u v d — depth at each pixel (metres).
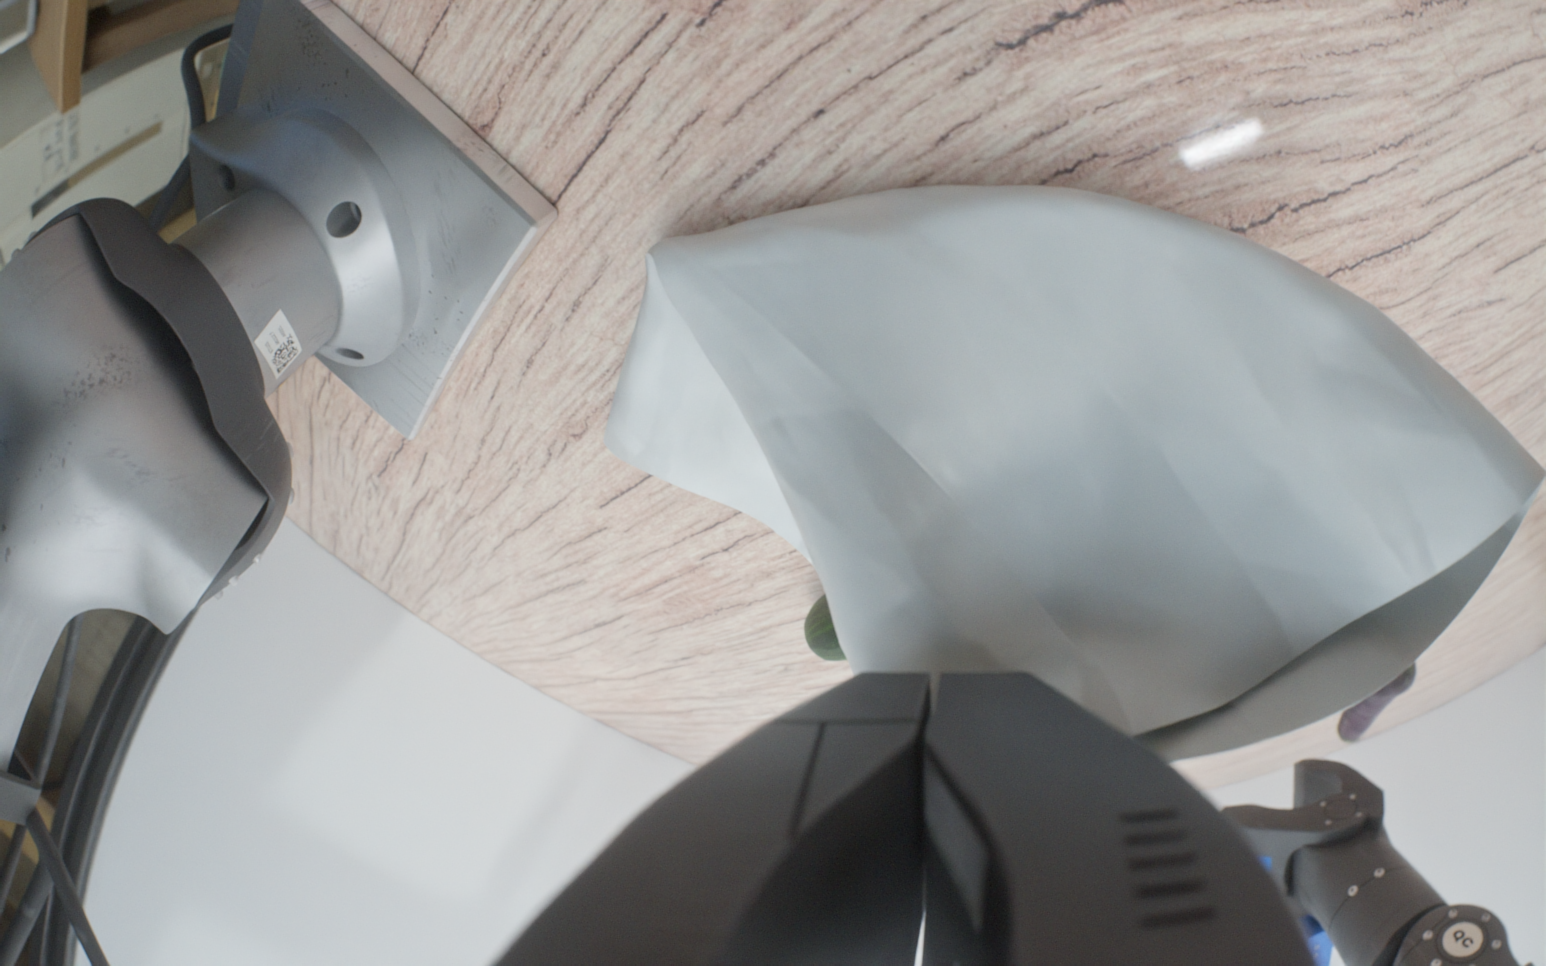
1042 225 0.091
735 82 0.104
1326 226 0.088
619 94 0.108
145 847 0.132
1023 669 0.099
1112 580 0.101
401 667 0.415
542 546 0.279
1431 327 0.089
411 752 0.389
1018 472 0.106
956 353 0.102
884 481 0.109
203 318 0.076
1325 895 0.138
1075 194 0.089
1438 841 0.208
